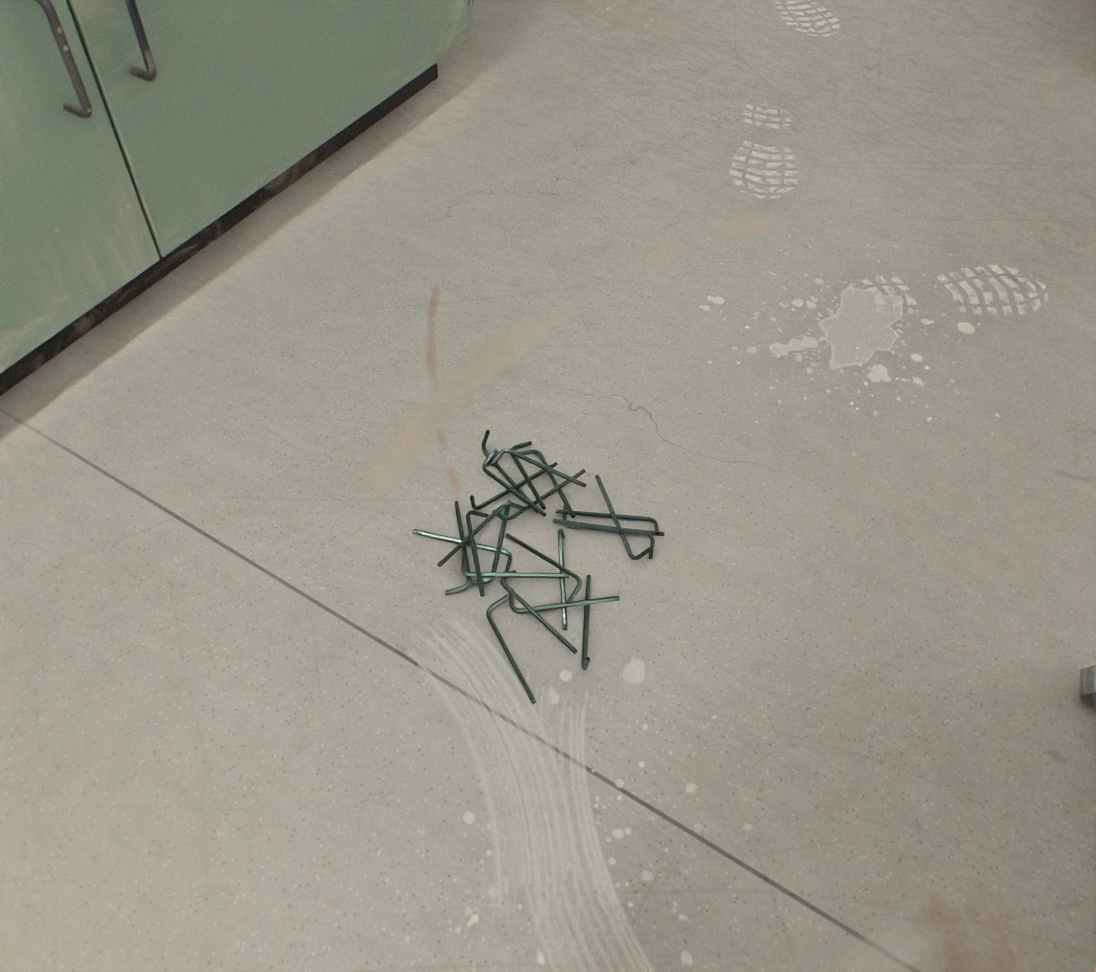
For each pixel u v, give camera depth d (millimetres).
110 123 1043
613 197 1456
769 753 912
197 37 1092
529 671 957
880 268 1373
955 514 1099
